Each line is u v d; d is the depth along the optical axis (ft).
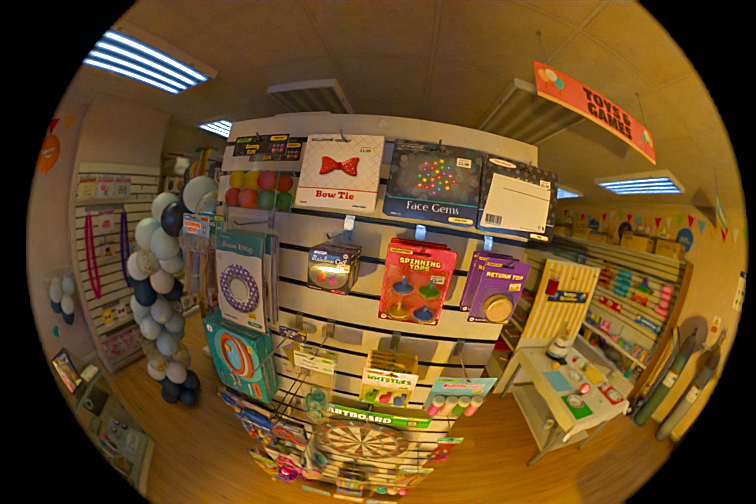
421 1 1.563
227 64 2.837
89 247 2.197
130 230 3.921
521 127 4.630
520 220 1.215
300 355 1.495
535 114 3.729
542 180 1.171
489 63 2.753
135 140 3.290
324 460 2.114
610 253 8.647
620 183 5.174
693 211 2.603
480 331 1.798
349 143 1.247
